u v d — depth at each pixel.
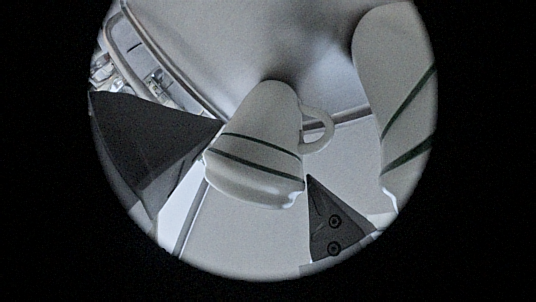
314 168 0.200
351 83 0.096
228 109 0.215
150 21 0.105
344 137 0.198
